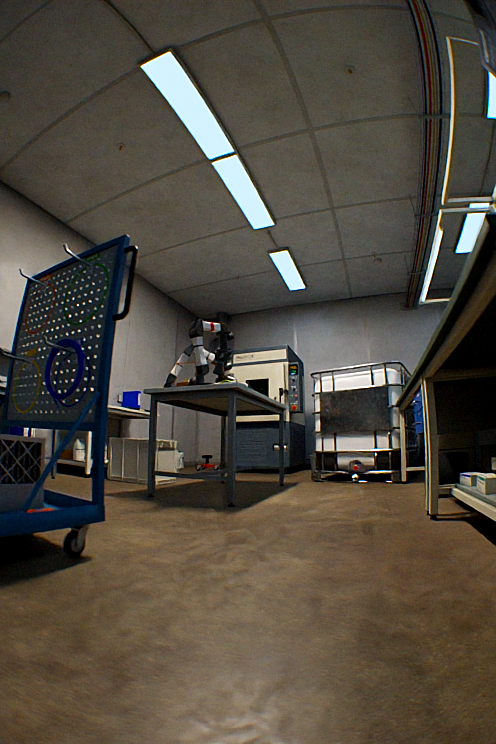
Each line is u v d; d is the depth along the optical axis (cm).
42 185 276.9
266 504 199.1
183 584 73.6
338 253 424.4
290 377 449.7
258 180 298.0
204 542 113.6
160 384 528.5
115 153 252.4
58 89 168.0
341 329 555.8
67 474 305.2
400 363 301.0
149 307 513.4
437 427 148.8
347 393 320.8
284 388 449.2
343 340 550.5
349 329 550.1
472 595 51.0
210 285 527.4
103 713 23.3
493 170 228.6
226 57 163.3
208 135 236.8
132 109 205.6
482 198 144.2
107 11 104.3
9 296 281.2
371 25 118.6
